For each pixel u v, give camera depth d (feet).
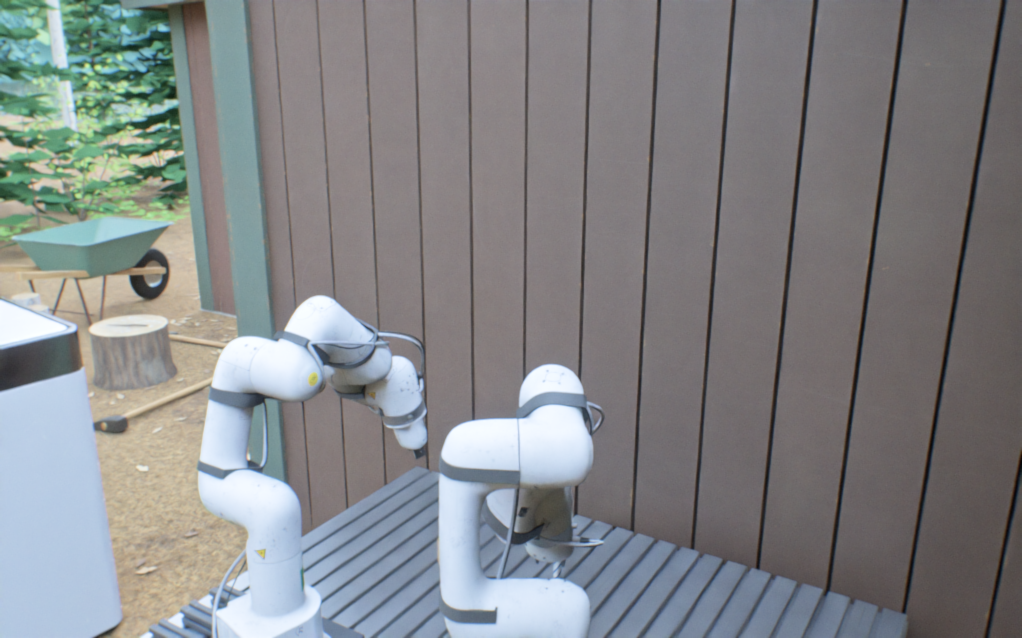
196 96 18.640
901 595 5.093
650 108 5.117
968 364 4.583
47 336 7.815
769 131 4.799
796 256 4.901
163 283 21.355
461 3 5.586
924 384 4.721
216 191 19.086
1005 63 4.154
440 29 5.717
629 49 5.091
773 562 5.467
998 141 4.252
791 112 4.713
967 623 4.938
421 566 5.324
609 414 5.810
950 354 4.616
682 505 5.701
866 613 4.922
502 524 3.774
